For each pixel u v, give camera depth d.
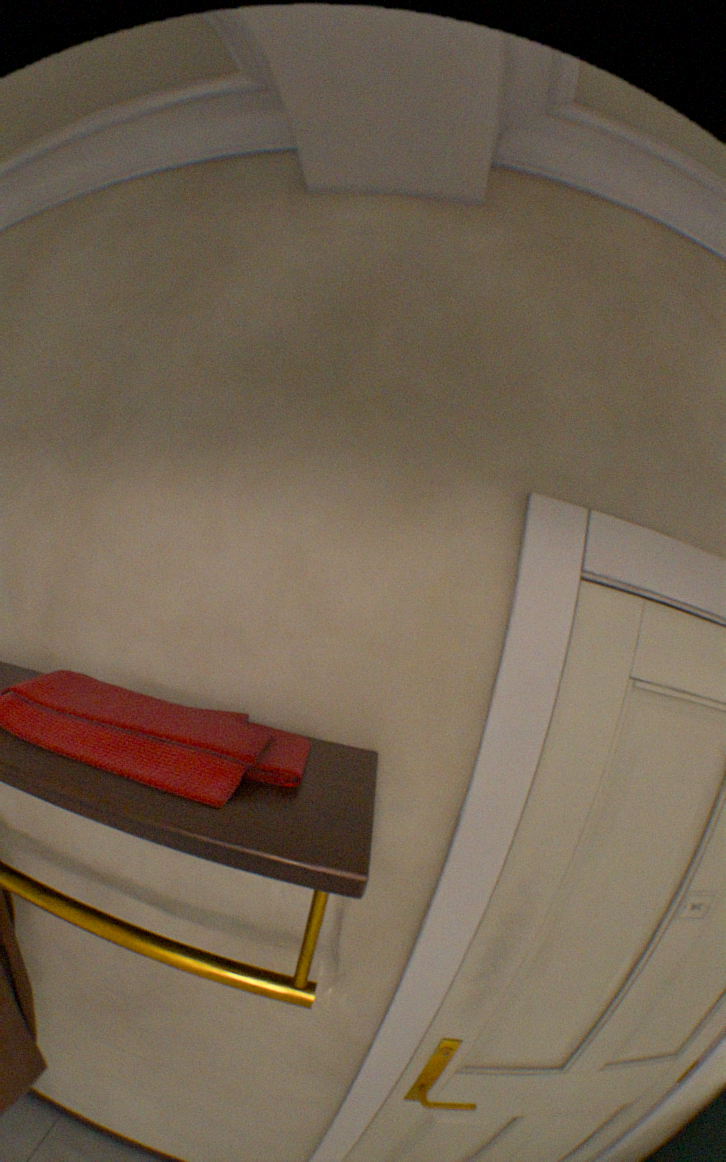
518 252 0.418
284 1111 0.743
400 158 0.335
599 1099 0.614
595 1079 0.606
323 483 0.534
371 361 0.496
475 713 0.545
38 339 0.566
